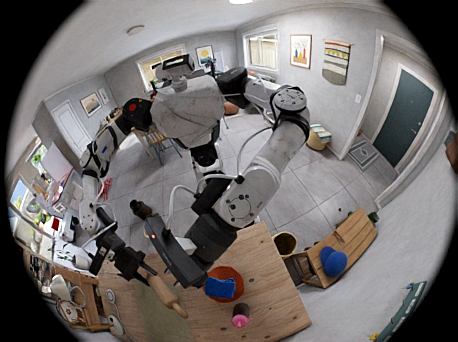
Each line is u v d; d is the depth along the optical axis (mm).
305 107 239
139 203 1353
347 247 615
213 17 1366
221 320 306
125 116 343
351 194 1303
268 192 204
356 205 1190
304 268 917
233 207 198
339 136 1575
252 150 2012
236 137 2270
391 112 1063
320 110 1747
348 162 1648
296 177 1603
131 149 2583
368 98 825
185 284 118
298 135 241
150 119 419
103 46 649
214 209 228
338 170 1580
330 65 1081
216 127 525
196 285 194
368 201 1169
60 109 722
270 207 1394
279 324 264
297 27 1062
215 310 341
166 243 154
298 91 243
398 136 1076
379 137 1598
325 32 753
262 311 323
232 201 200
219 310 341
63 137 947
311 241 1076
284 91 256
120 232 1284
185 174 1840
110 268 419
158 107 355
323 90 1483
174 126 419
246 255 502
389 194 858
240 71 370
